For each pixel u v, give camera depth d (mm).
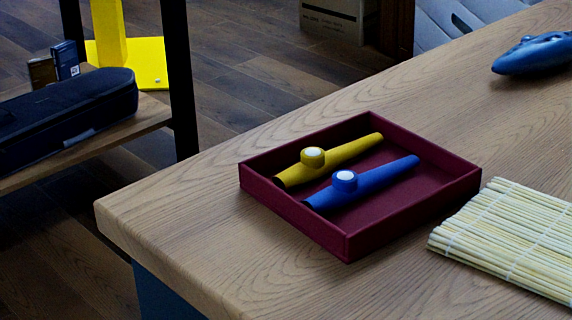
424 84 839
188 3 3681
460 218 603
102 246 2043
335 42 3191
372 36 3181
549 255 563
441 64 883
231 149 731
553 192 649
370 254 587
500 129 748
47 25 3526
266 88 2834
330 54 3085
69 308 1830
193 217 638
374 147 713
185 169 703
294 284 561
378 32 3042
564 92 815
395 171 655
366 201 638
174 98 2152
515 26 984
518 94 813
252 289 557
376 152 706
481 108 787
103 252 2020
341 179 624
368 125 738
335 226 576
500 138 732
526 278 542
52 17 3618
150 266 619
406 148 704
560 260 557
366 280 561
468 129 749
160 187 679
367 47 3136
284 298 548
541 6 1051
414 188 652
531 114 773
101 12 2908
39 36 3407
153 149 2480
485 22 2121
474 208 615
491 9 2069
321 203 615
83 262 1985
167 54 2093
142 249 618
